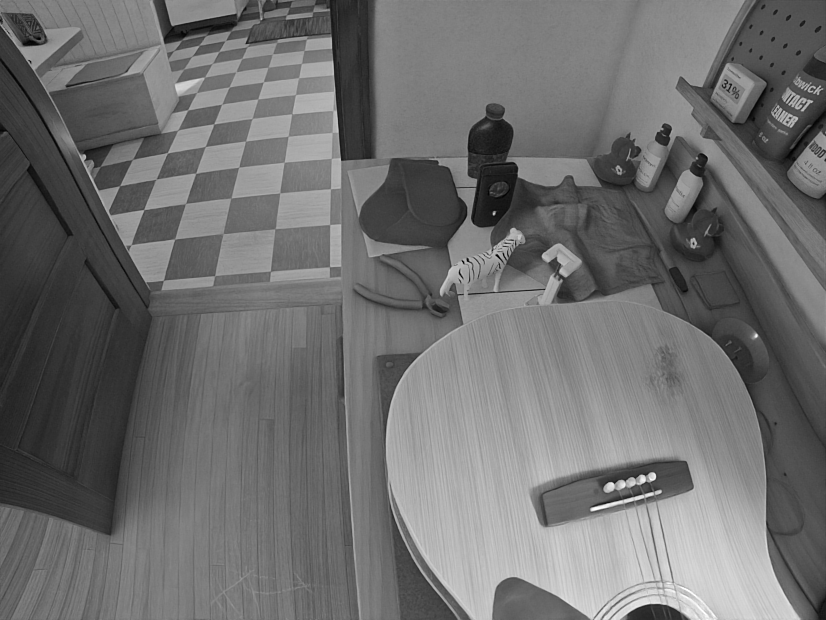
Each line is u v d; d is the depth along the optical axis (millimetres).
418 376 433
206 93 2657
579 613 304
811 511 439
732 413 405
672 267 654
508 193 643
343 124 1105
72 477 1026
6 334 836
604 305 484
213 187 2085
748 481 361
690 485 355
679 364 441
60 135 1037
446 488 372
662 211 747
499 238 677
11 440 815
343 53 934
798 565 406
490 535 348
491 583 324
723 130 530
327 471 1345
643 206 751
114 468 1252
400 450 391
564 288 615
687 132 791
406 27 908
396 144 1171
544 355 447
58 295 1033
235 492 1290
